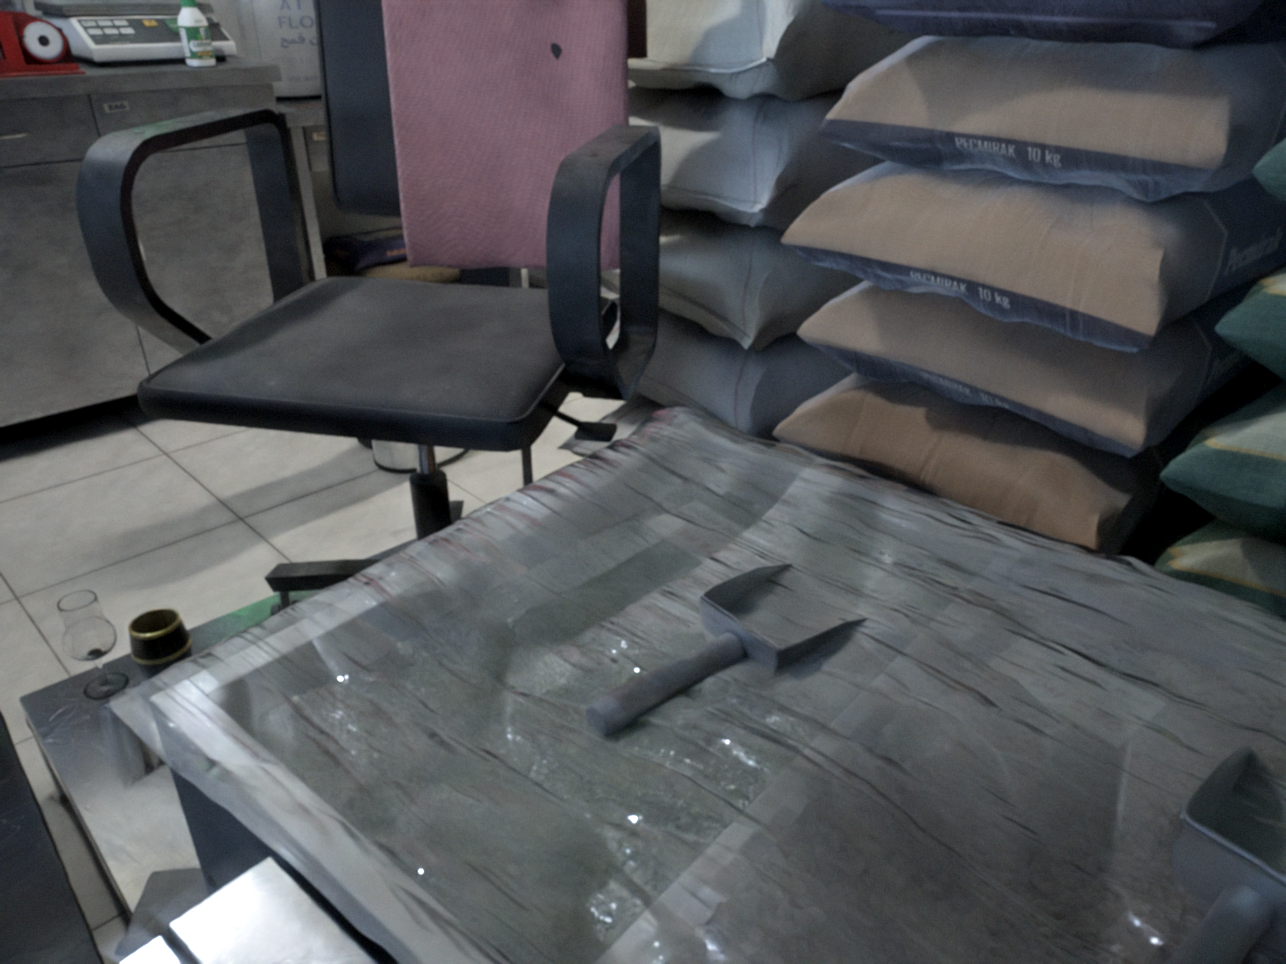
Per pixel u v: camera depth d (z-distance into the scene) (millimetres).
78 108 2247
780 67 1282
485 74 1332
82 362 2445
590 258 987
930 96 765
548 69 1314
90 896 1321
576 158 1023
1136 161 655
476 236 1415
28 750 1560
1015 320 748
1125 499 762
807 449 941
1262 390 966
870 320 875
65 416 2672
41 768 1526
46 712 1371
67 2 2419
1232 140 622
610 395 1190
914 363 853
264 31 2750
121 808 1219
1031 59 720
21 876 770
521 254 1412
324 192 3322
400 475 2390
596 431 1222
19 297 2302
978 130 735
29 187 2238
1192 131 618
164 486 2330
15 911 776
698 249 1584
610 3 1262
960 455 836
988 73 740
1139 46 687
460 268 1441
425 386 1068
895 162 809
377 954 388
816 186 1453
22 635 1820
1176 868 405
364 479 2370
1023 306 721
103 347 2466
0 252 2245
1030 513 783
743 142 1456
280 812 416
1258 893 379
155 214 2436
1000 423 843
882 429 892
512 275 1723
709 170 1484
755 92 1367
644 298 1356
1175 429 847
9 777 735
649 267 1334
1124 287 655
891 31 1448
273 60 2789
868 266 807
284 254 1434
